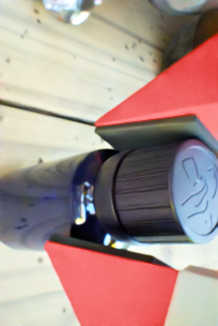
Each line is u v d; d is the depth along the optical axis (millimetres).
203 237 74
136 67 182
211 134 80
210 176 81
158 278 59
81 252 75
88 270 71
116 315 61
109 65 168
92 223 85
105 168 84
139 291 61
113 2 177
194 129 77
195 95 75
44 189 94
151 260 65
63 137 143
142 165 76
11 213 103
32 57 138
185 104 76
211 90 73
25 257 124
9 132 127
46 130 138
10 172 118
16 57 133
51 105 141
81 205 85
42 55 142
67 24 154
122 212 78
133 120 87
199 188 77
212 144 80
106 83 165
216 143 81
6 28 132
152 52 194
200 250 198
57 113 147
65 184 88
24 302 121
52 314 128
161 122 81
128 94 175
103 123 94
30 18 140
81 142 150
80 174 87
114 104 167
